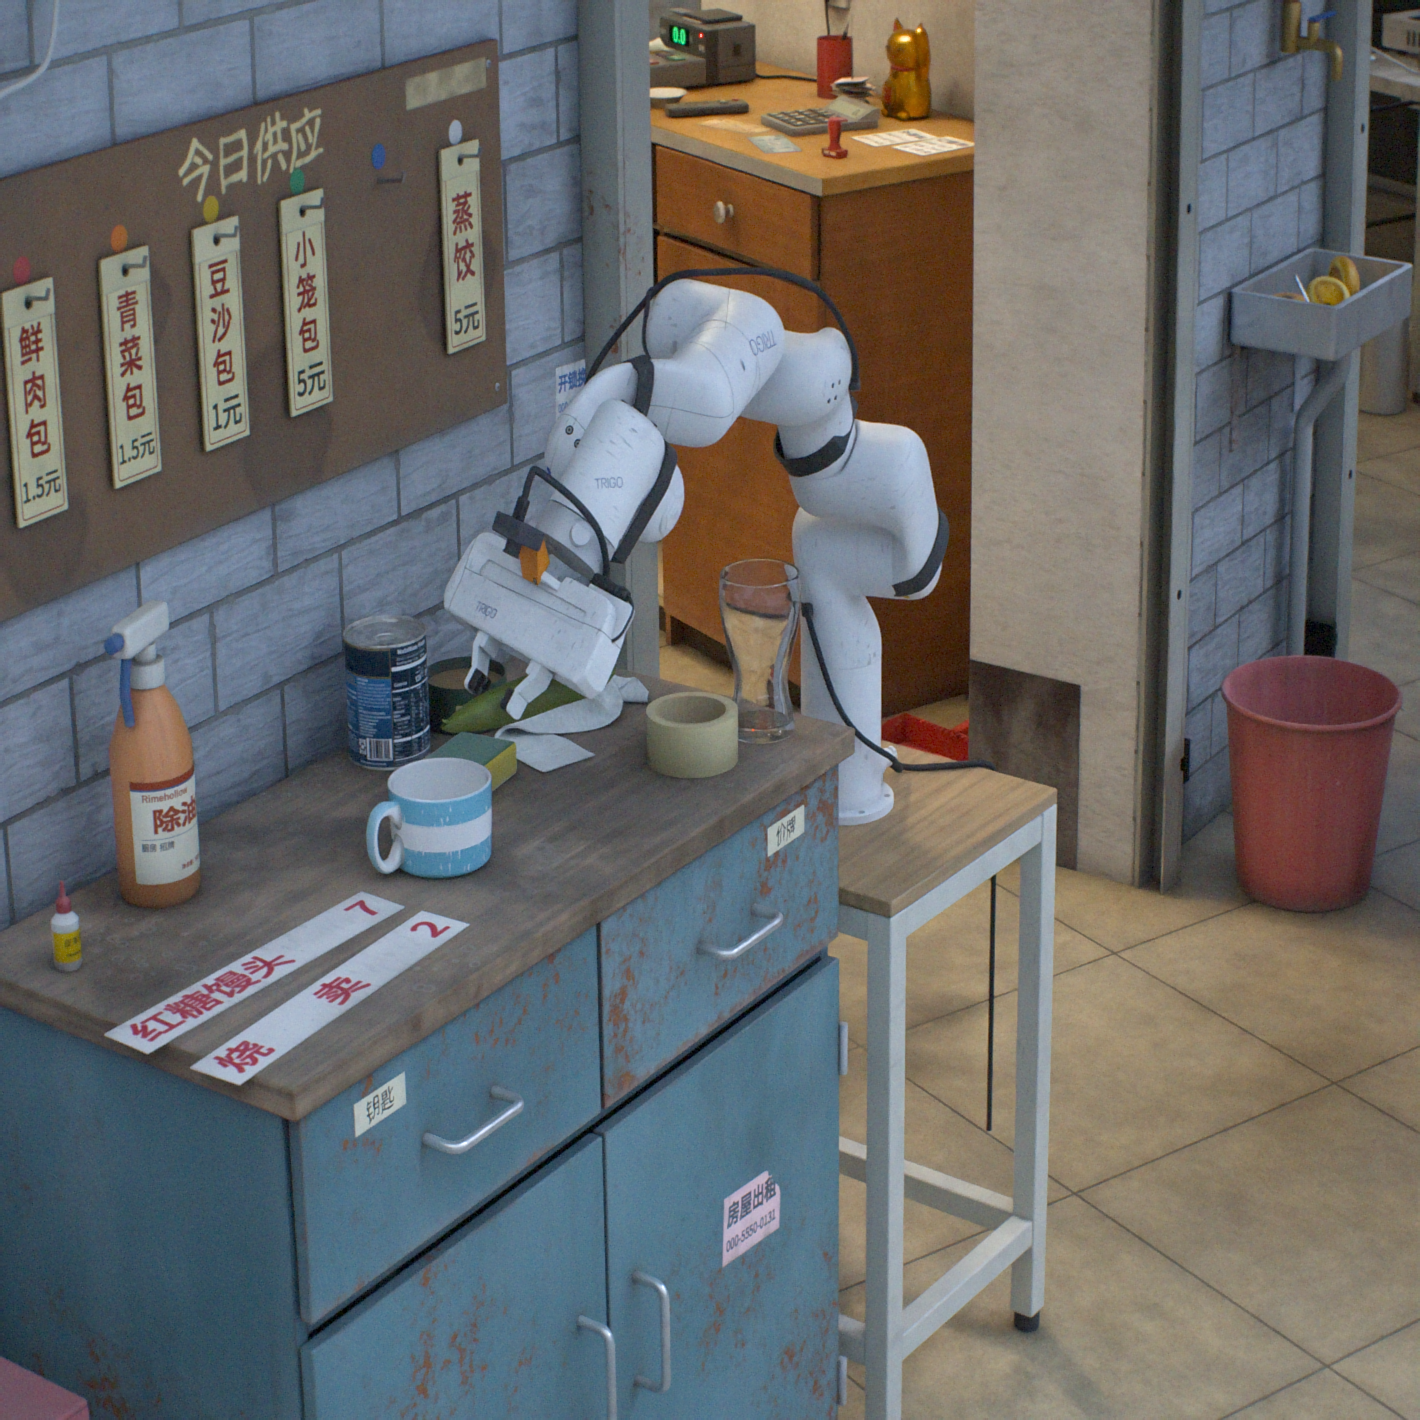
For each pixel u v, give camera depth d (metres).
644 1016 3.046
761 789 3.146
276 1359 2.705
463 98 3.280
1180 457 4.830
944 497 5.686
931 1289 3.691
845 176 5.380
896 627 5.692
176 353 2.971
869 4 6.014
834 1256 3.447
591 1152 3.002
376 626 3.228
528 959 2.846
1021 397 4.957
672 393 3.103
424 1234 2.792
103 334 2.878
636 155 3.490
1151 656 4.952
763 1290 3.325
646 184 3.515
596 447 2.921
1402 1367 3.779
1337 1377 3.765
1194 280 4.781
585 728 3.290
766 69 6.271
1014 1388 3.768
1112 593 4.946
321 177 3.109
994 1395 3.755
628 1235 3.081
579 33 3.450
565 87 3.449
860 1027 4.629
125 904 2.922
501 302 3.390
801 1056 3.317
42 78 2.782
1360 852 4.935
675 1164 3.135
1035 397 4.942
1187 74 4.656
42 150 2.797
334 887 2.950
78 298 2.848
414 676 3.189
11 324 2.773
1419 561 6.459
